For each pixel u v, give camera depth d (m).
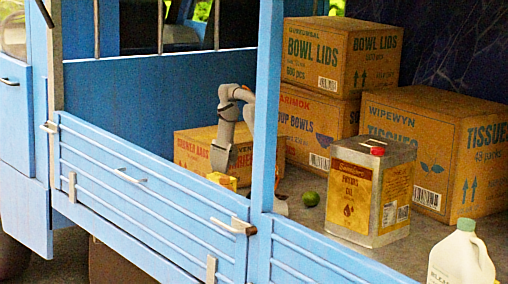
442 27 3.535
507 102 3.349
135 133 3.440
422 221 3.026
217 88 3.660
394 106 3.143
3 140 3.654
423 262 2.658
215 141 3.012
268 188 2.137
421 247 2.781
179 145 3.346
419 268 2.610
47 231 3.403
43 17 2.988
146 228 2.653
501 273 2.611
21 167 3.527
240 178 3.287
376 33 3.367
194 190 2.397
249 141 3.270
